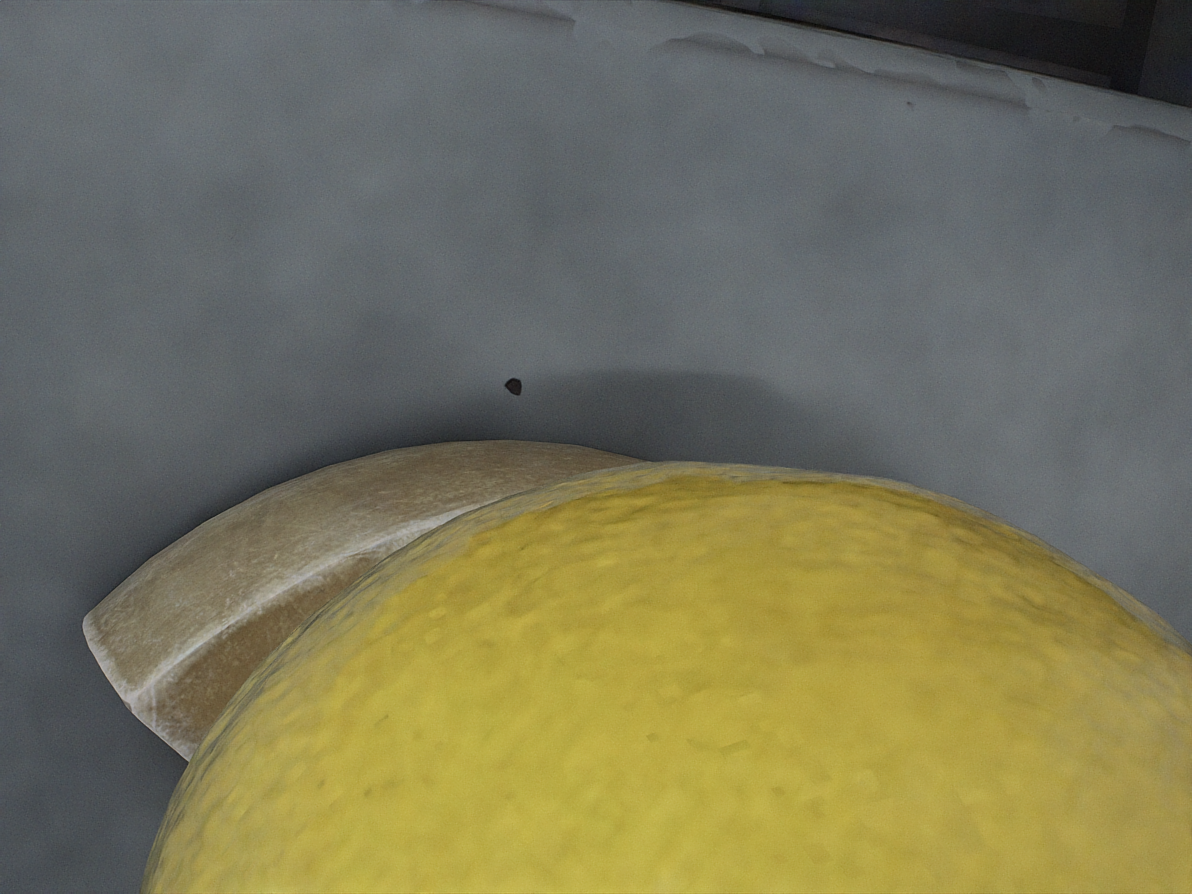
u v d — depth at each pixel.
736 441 0.255
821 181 0.249
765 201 0.247
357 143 0.224
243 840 0.078
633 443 0.250
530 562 0.082
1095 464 0.280
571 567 0.081
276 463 0.232
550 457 0.226
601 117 0.235
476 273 0.235
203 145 0.217
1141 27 0.528
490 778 0.071
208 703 0.204
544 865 0.067
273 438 0.231
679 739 0.069
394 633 0.081
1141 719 0.072
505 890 0.067
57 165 0.211
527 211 0.235
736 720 0.070
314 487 0.221
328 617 0.089
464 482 0.217
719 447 0.255
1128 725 0.072
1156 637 0.081
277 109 0.219
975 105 0.255
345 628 0.085
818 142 0.248
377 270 0.230
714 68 0.239
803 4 0.707
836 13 0.685
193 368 0.224
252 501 0.224
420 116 0.226
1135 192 0.269
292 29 0.217
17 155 0.209
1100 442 0.280
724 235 0.246
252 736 0.083
